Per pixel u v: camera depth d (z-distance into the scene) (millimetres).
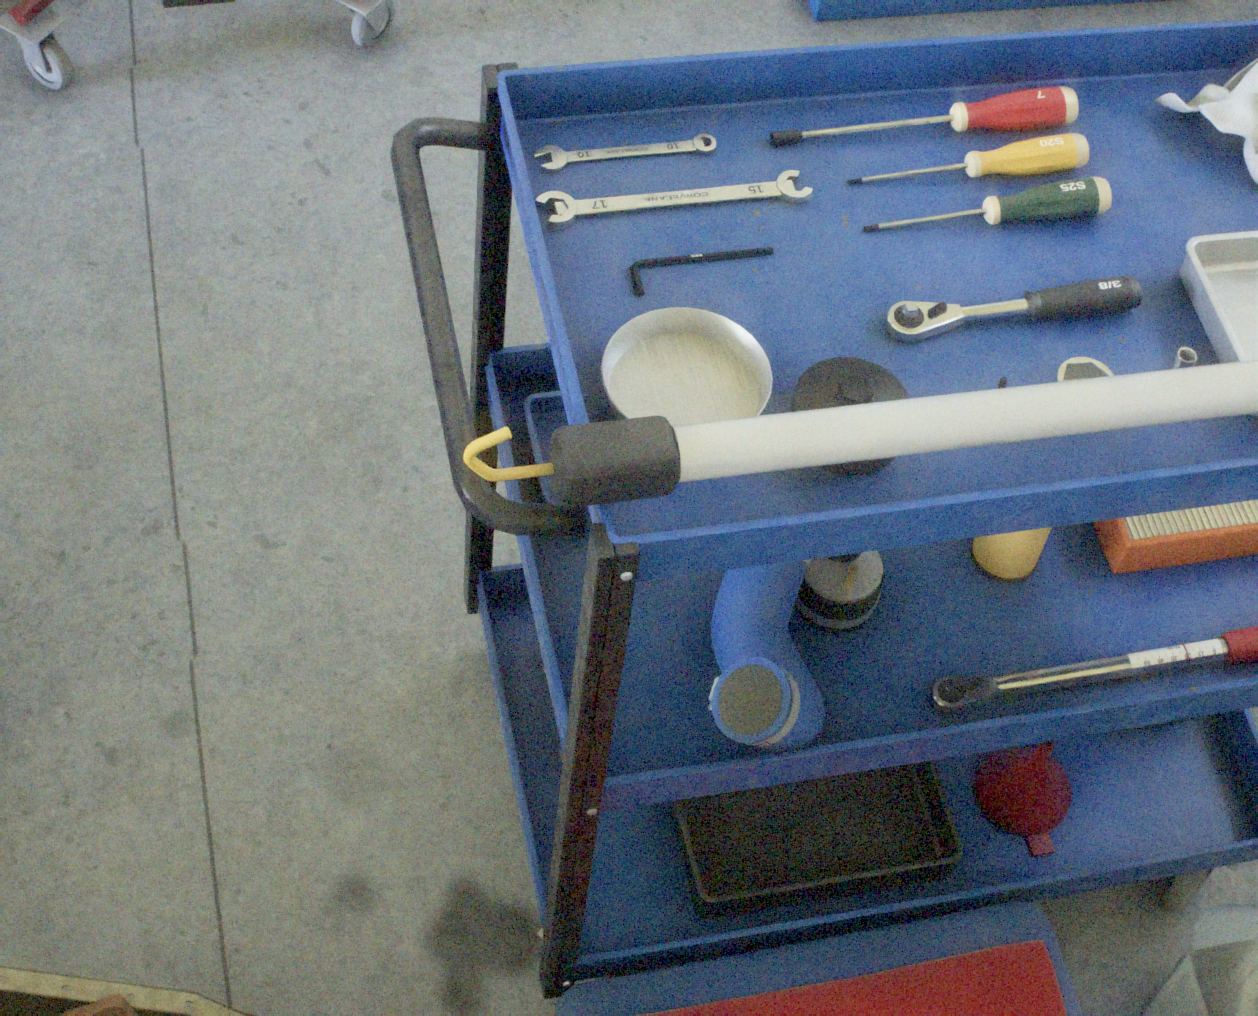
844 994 1886
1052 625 1782
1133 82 1703
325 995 2013
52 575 2259
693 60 1587
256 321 2497
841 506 1416
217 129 2678
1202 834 2078
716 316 1462
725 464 1327
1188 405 1393
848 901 1997
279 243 2573
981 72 1667
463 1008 2021
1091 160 1642
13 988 1766
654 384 1446
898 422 1348
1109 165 1641
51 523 2298
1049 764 2048
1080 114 1673
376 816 2132
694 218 1559
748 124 1624
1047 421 1371
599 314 1494
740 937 1911
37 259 2519
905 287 1540
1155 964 2123
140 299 2498
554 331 1446
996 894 1978
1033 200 1575
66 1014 1756
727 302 1513
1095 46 1669
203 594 2265
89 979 1779
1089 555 1830
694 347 1469
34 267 2511
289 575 2292
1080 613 1792
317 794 2140
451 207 2637
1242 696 1731
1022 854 2045
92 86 2702
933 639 1761
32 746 2135
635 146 1591
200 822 2106
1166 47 1688
